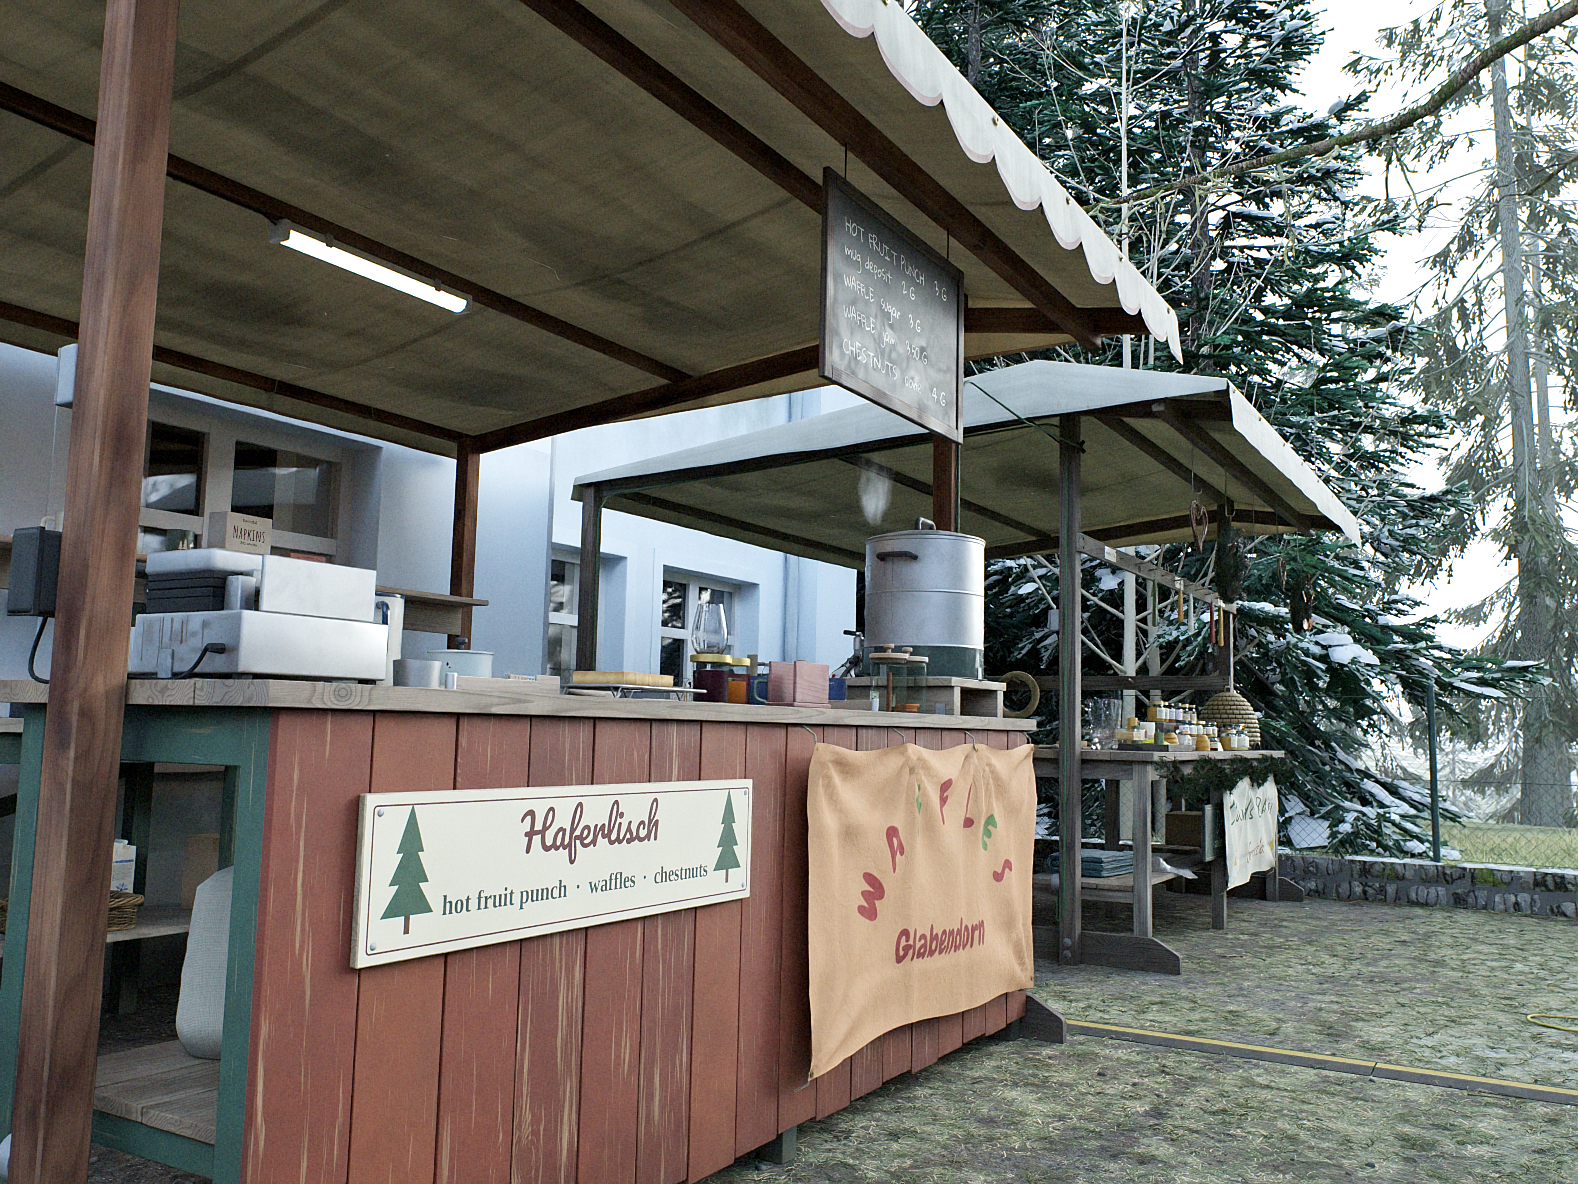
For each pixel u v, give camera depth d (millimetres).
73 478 1662
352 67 2625
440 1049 1768
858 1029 2709
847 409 5159
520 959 1905
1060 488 5015
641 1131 2133
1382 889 6936
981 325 4045
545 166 3084
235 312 3745
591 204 3282
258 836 1560
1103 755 4890
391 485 4965
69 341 3842
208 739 1638
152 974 4062
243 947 1553
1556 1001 4337
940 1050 3144
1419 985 4569
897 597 3475
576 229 3401
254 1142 1510
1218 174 5999
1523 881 6612
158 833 4102
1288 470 5256
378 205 3216
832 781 2638
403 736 1726
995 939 3336
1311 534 7145
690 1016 2263
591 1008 2035
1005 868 3404
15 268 3370
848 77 2521
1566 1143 2785
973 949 3192
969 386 4887
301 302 3732
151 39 1727
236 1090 1532
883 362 2685
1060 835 4871
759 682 3203
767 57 2274
